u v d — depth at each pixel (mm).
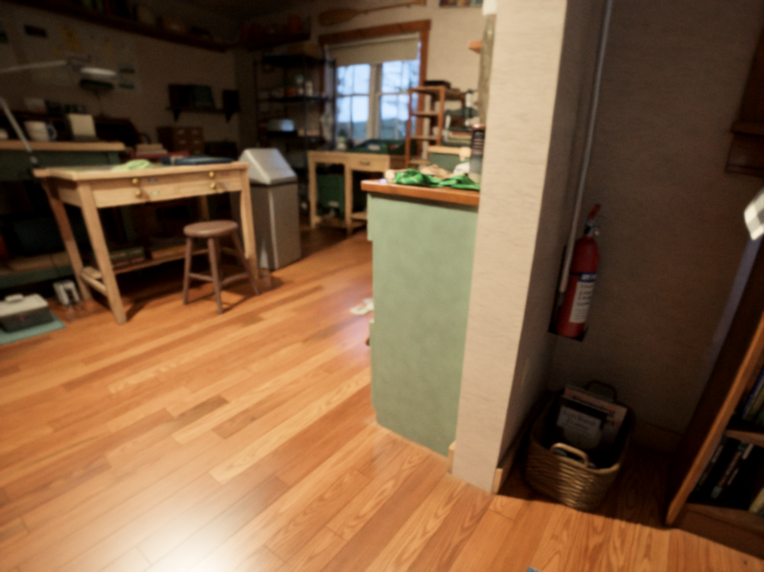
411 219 953
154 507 890
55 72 3101
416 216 943
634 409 1248
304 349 1723
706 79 841
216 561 789
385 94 3741
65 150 1823
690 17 810
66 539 777
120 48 3453
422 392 1142
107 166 1946
